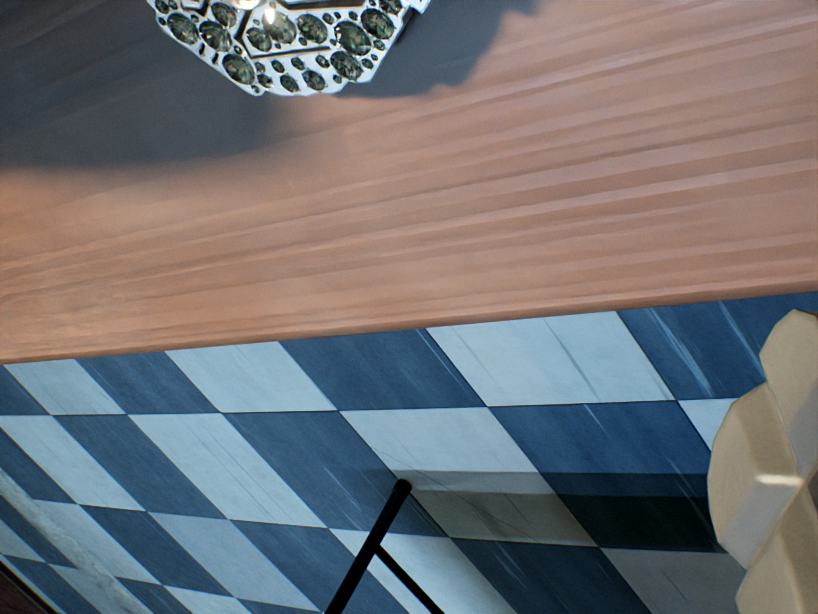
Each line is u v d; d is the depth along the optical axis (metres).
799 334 0.078
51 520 3.143
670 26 0.123
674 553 1.759
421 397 1.783
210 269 0.202
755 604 0.079
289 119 0.164
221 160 0.178
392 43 0.137
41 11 0.174
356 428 1.946
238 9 0.144
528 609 2.126
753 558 0.083
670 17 0.122
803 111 0.123
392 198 0.166
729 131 0.129
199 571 2.838
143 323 0.228
